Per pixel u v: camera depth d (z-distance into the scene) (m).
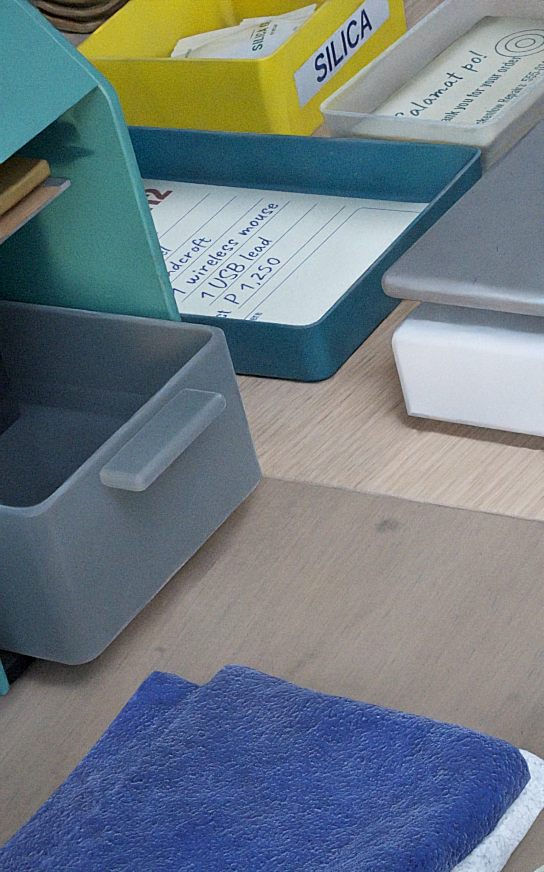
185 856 0.556
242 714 0.594
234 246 0.826
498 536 0.661
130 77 0.890
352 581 0.658
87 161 0.662
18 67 0.633
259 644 0.644
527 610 0.631
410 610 0.642
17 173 0.633
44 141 0.667
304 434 0.725
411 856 0.532
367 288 0.754
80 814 0.582
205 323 0.753
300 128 0.882
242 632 0.650
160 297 0.676
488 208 0.704
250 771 0.575
